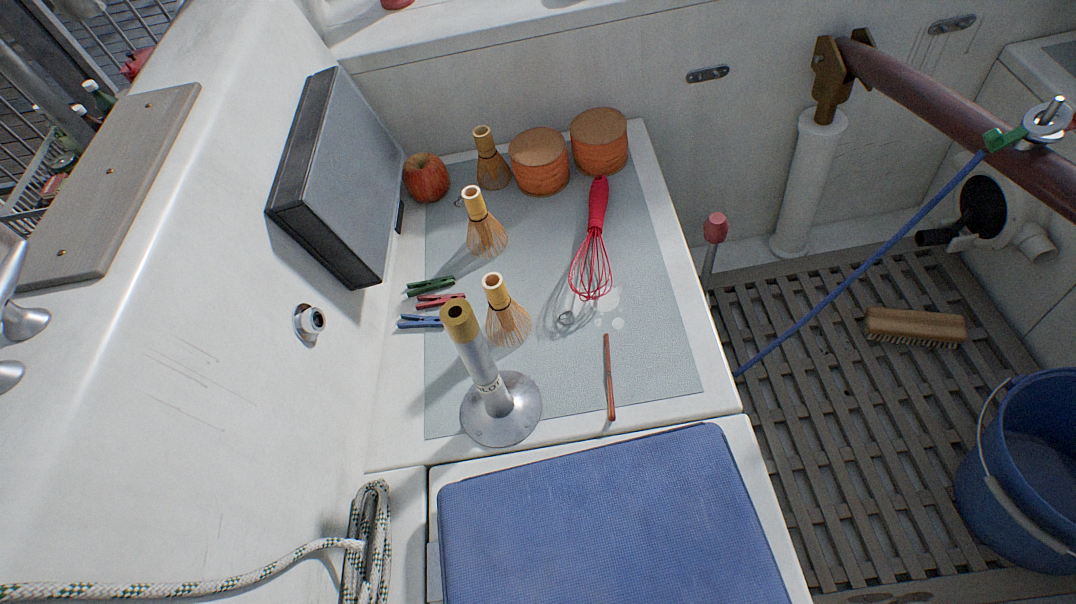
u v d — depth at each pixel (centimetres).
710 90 102.3
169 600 46.4
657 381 74.4
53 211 54.5
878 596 88.3
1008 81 102.0
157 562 46.2
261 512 56.8
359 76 92.8
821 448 103.6
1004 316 113.0
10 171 308.4
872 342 115.8
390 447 74.7
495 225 88.3
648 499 61.0
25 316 46.4
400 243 95.3
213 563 50.7
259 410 59.5
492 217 88.0
